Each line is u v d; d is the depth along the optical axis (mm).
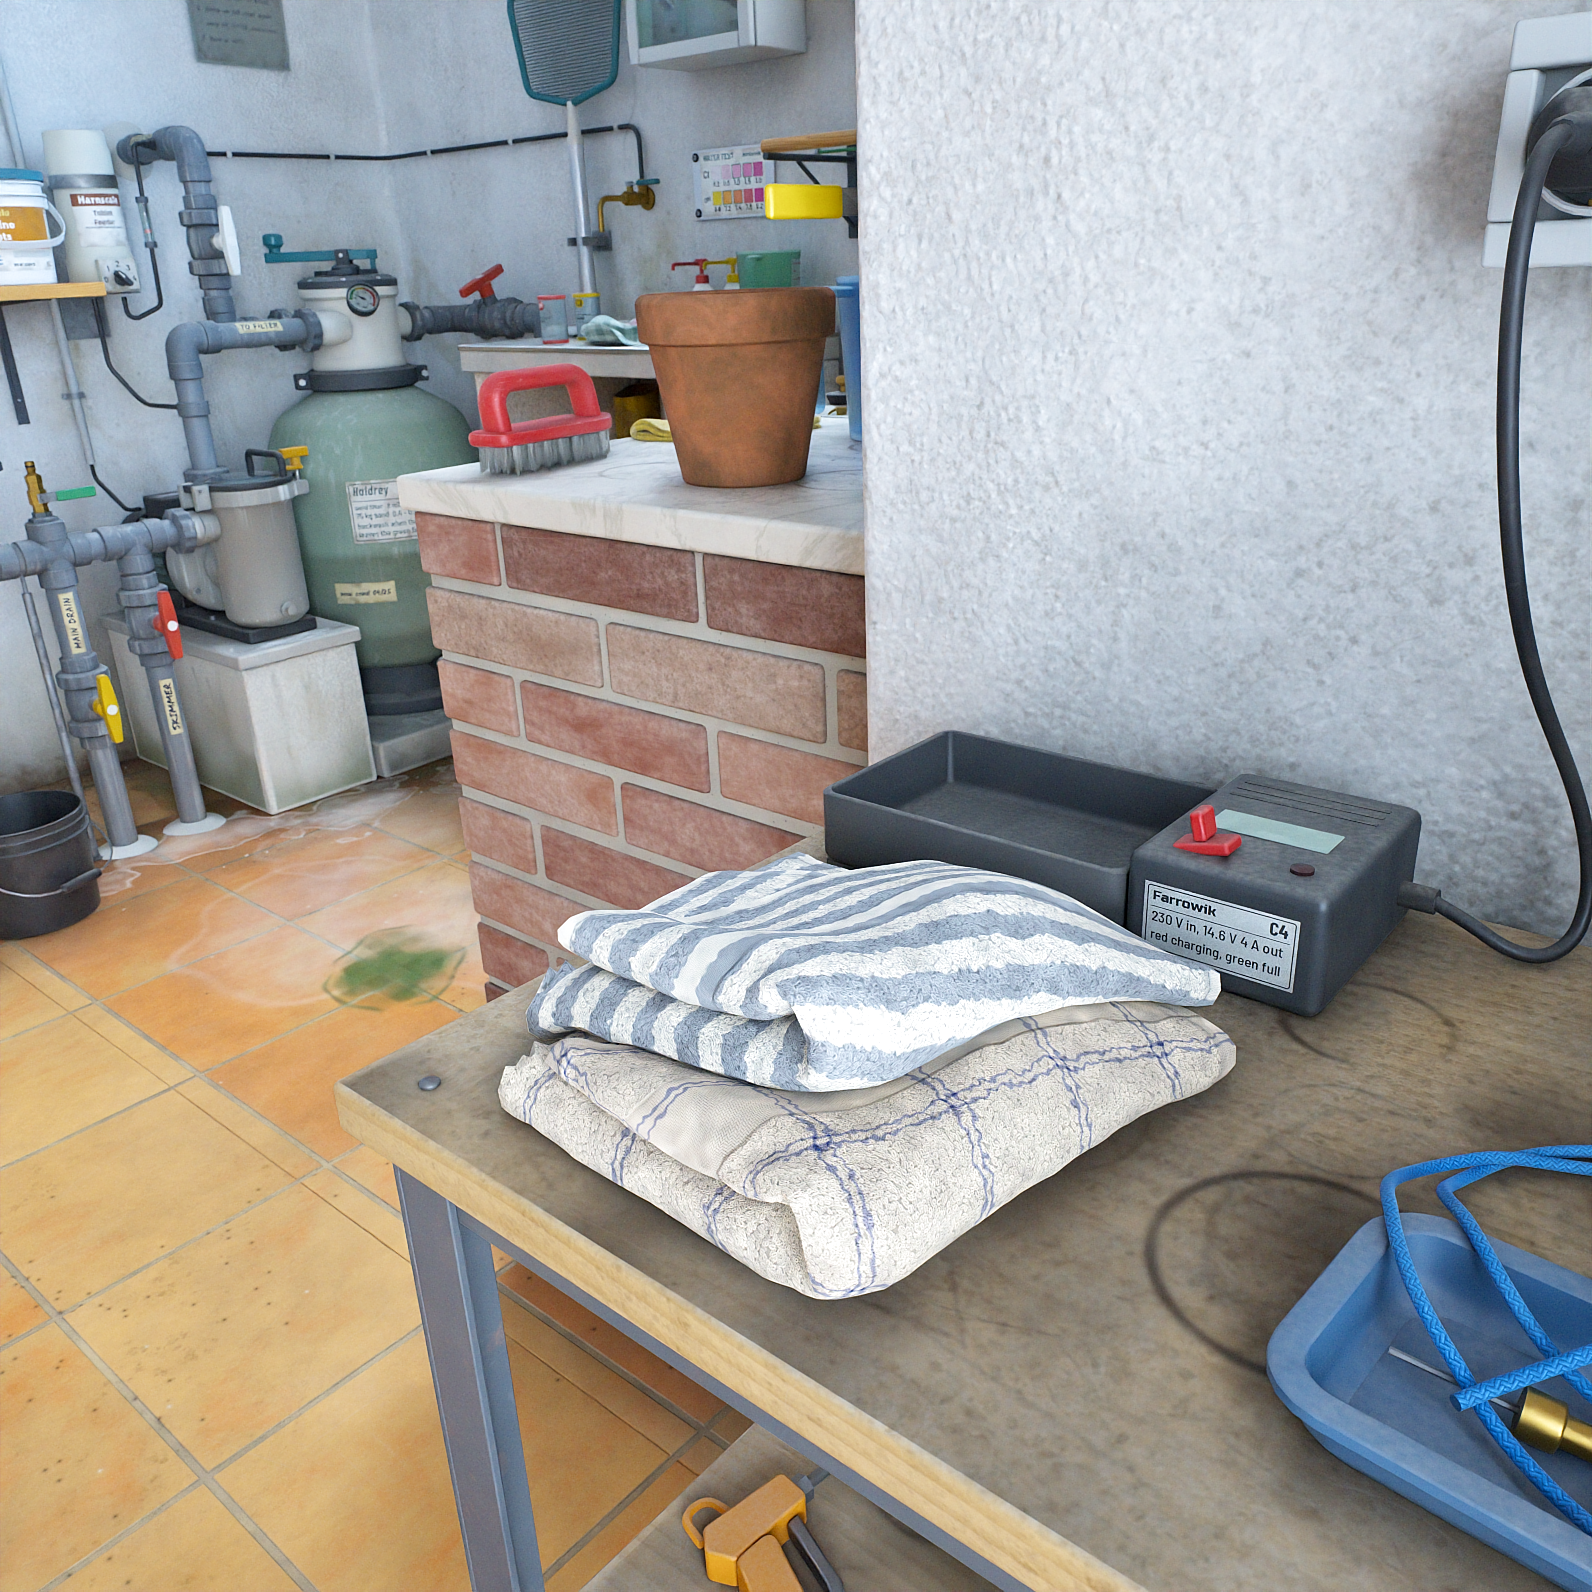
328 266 3177
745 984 418
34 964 2159
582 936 474
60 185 2571
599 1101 425
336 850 2539
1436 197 517
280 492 2582
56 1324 1410
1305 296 559
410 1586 1112
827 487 1021
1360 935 520
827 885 509
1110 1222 405
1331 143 534
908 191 663
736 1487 697
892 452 717
